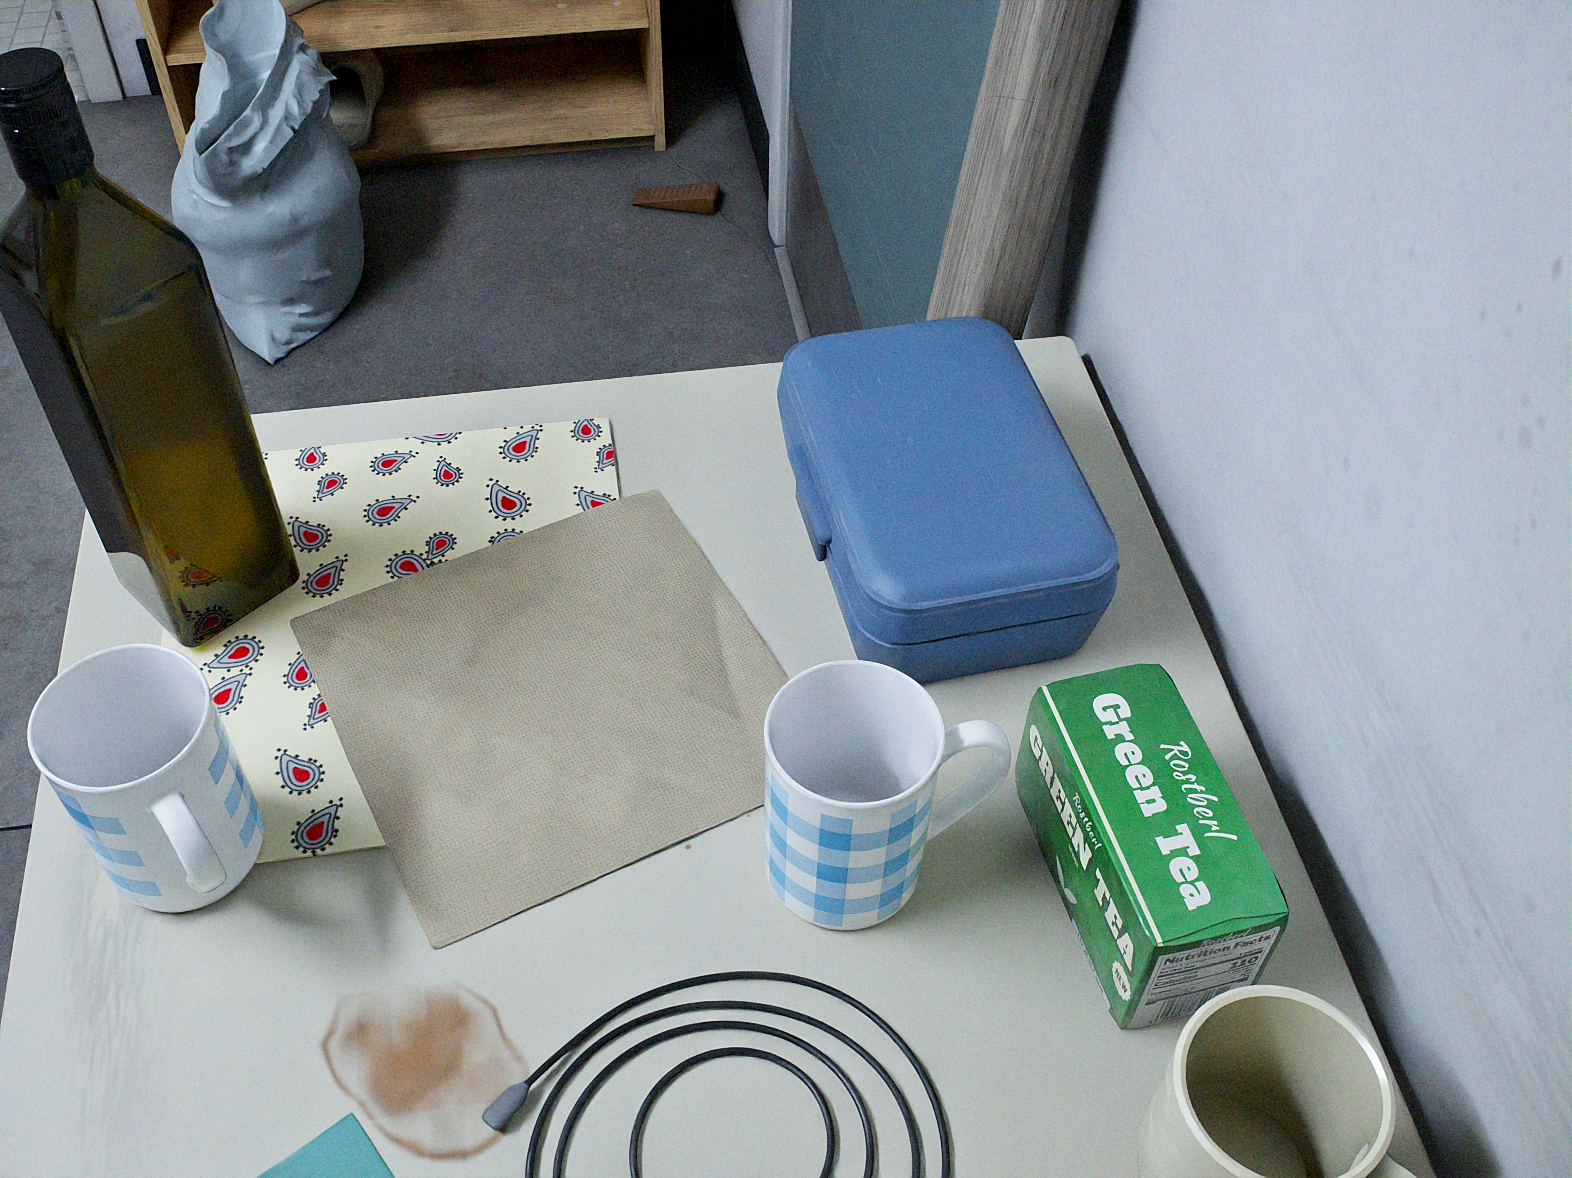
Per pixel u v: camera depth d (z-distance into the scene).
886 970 0.698
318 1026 0.674
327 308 2.100
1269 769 0.796
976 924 0.714
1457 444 0.592
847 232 1.774
